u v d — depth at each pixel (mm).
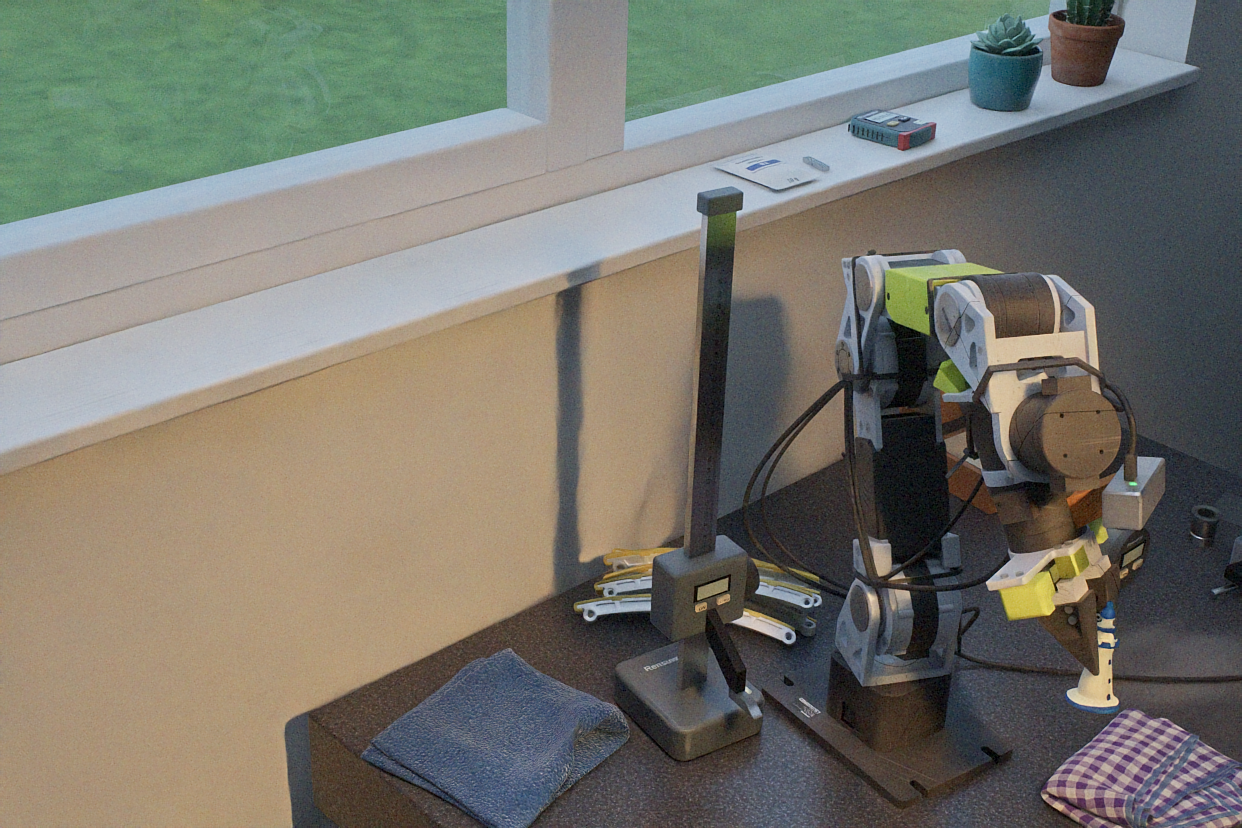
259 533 1357
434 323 1372
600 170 1625
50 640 1255
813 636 1530
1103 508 1080
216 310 1359
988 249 1962
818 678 1457
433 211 1499
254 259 1386
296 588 1406
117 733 1330
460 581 1542
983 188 1908
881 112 1832
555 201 1599
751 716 1326
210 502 1312
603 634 1523
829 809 1320
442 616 1542
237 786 1441
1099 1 1968
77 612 1263
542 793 1308
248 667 1401
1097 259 2150
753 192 1646
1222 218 2355
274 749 1456
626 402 1613
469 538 1530
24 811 1295
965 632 1483
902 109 1907
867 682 1350
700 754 1368
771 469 1369
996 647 1523
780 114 1780
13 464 1152
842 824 1305
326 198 1401
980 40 1917
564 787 1329
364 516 1430
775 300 1716
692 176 1683
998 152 1902
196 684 1368
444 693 1411
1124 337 2280
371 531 1442
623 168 1646
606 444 1614
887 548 1310
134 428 1209
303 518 1384
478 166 1503
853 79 1885
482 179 1512
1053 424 1048
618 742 1381
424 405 1432
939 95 1965
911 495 1314
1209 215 2324
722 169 1691
